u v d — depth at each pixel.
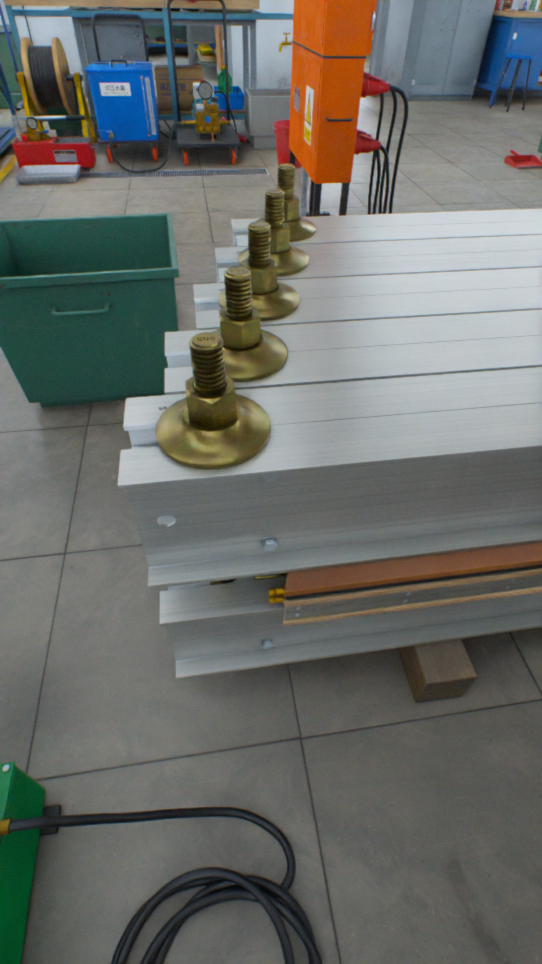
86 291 1.323
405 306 0.838
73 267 1.663
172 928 0.721
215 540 0.679
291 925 0.726
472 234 1.084
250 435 0.576
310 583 0.693
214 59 6.976
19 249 1.597
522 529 0.758
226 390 0.547
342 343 0.749
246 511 0.645
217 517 0.645
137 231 1.626
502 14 5.356
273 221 0.894
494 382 0.683
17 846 0.724
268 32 5.535
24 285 1.269
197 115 3.506
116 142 3.612
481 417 0.627
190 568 0.698
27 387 1.507
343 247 1.018
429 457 0.576
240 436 0.570
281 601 0.757
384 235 1.070
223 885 0.756
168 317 1.422
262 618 0.855
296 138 2.474
